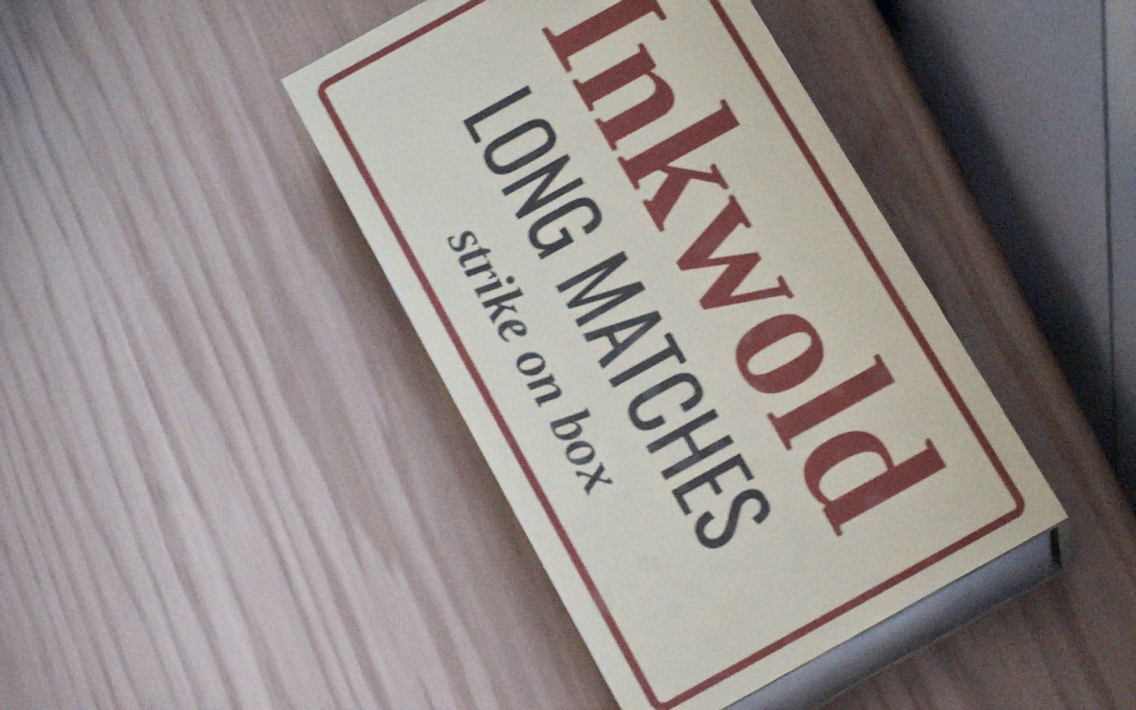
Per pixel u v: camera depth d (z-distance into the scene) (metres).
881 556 0.406
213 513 0.450
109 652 0.446
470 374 0.423
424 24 0.441
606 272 0.425
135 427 0.457
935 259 0.445
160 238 0.466
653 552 0.411
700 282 0.422
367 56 0.441
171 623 0.446
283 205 0.464
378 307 0.457
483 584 0.440
